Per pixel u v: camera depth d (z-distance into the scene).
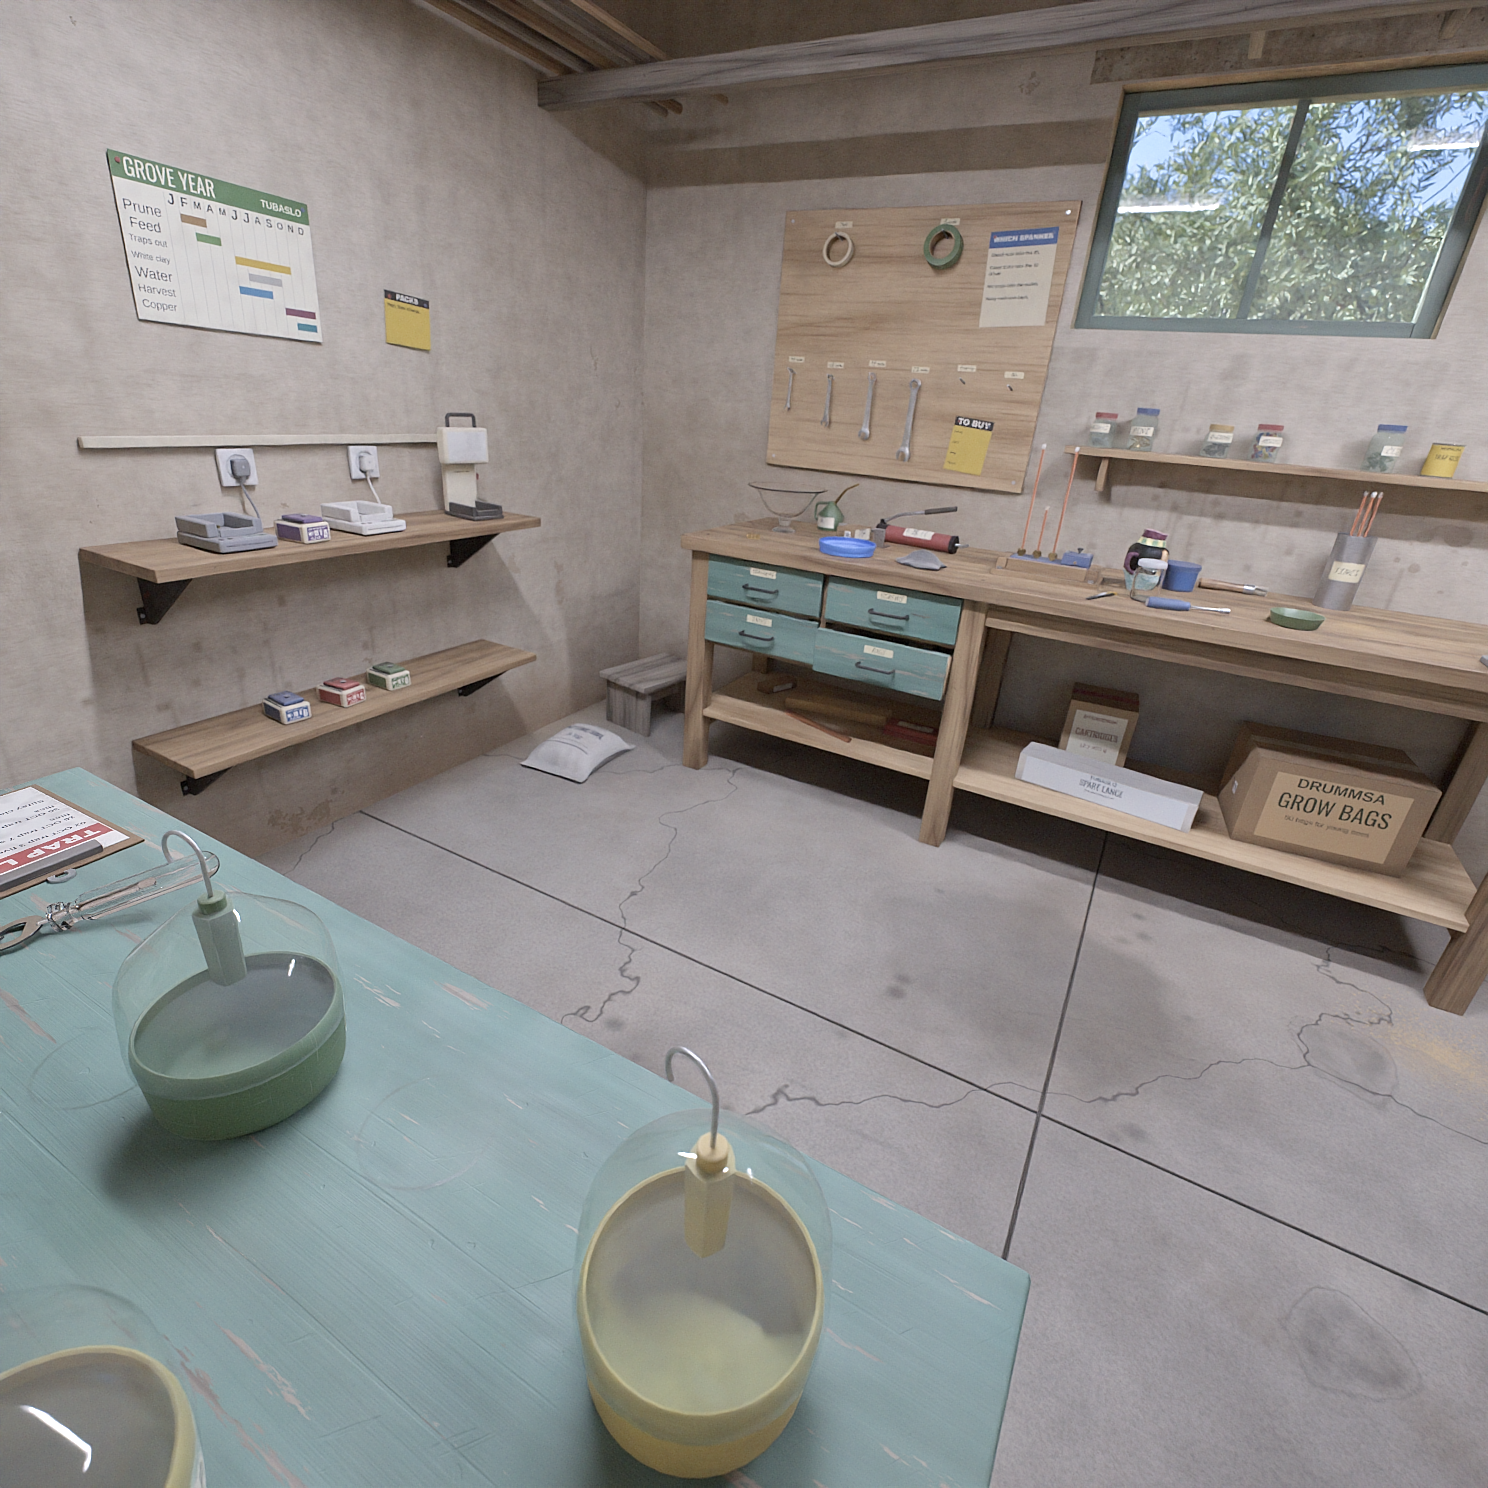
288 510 2.034
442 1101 0.579
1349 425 2.135
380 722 2.454
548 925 2.013
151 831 0.876
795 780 2.873
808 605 2.440
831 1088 1.599
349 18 1.860
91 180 1.530
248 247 1.790
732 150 2.696
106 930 0.723
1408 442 2.088
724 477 3.115
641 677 3.118
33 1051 0.594
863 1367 0.438
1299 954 2.121
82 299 1.564
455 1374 0.422
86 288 1.565
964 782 2.405
